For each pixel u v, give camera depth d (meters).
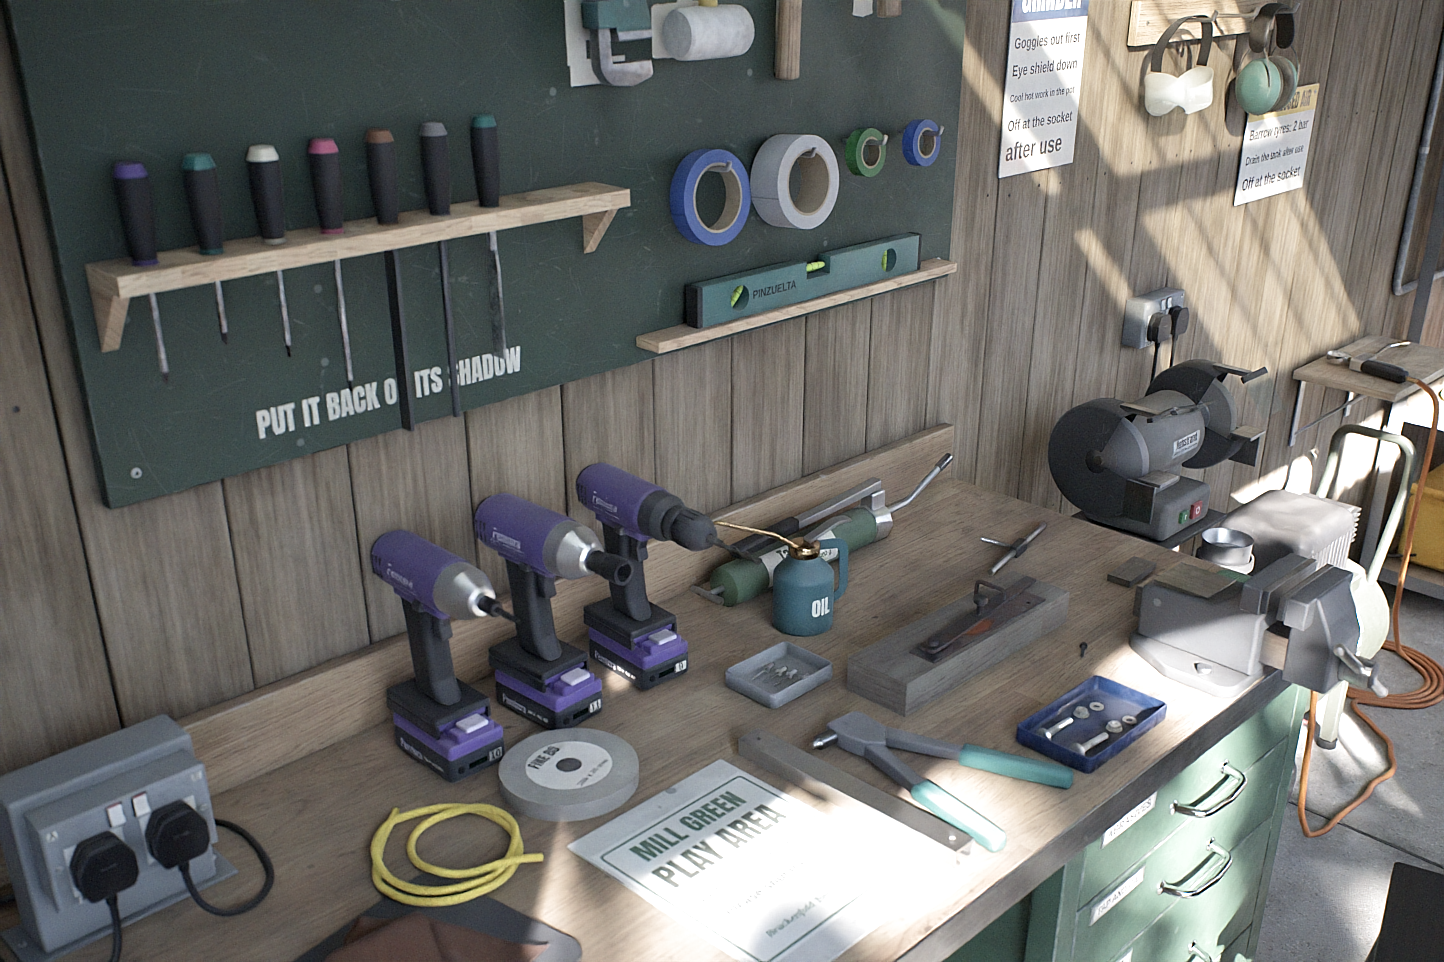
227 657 1.495
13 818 1.208
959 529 2.148
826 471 2.116
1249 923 2.103
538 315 1.628
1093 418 2.248
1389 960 1.679
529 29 1.503
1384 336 3.646
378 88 1.399
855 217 1.976
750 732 1.586
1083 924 1.646
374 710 1.626
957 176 2.150
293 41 1.323
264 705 1.518
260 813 1.474
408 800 1.497
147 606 1.413
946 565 2.032
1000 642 1.764
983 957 1.724
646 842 1.428
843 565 1.874
